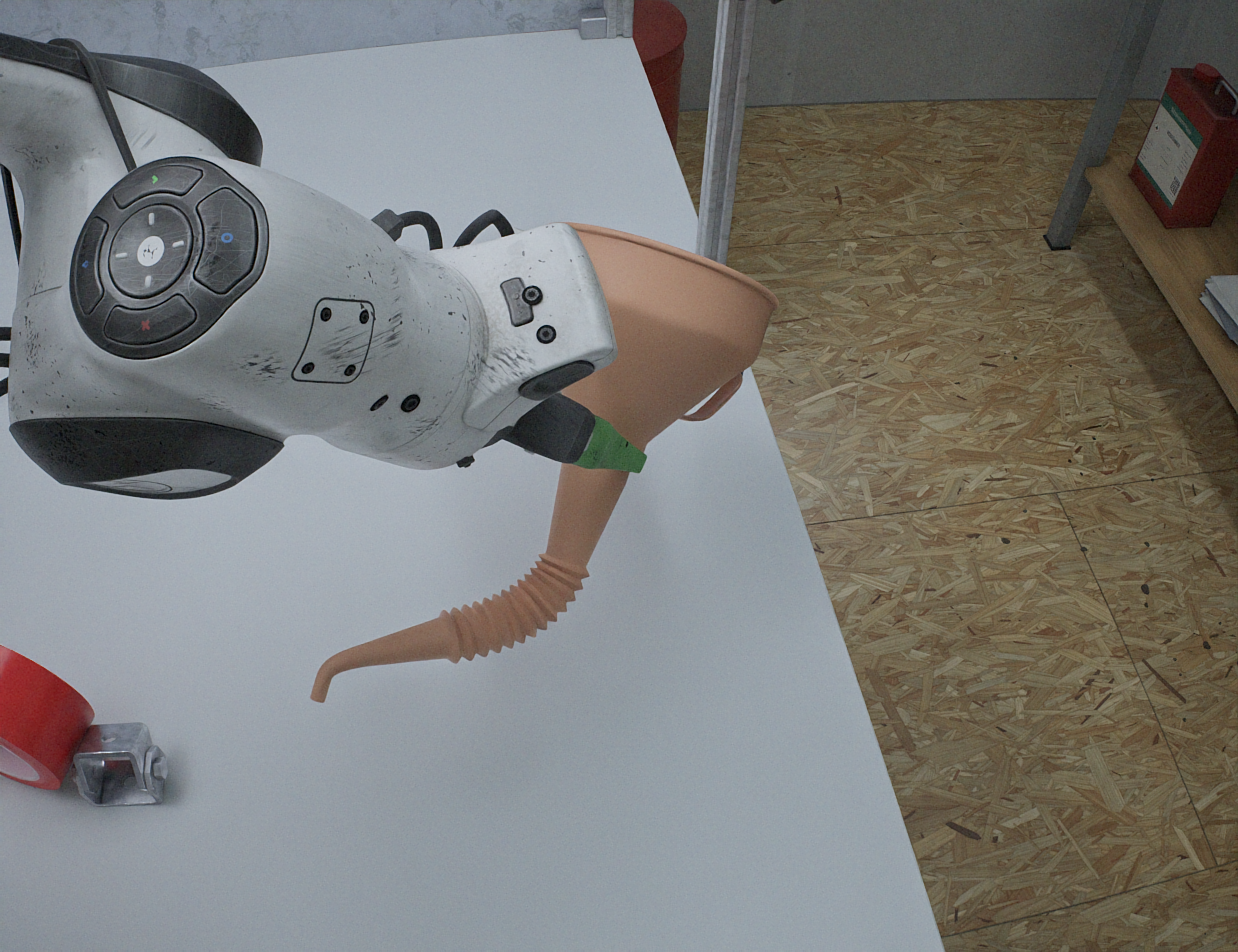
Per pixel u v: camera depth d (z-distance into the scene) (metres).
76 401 0.373
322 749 0.700
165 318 0.322
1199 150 1.822
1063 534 1.789
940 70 2.492
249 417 0.373
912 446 1.889
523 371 0.442
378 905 0.640
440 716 0.719
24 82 0.363
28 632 0.736
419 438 0.437
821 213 2.262
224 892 0.637
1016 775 1.526
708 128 0.749
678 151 2.368
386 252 0.385
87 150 0.393
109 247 0.331
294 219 0.340
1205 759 1.547
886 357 2.016
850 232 2.229
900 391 1.966
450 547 0.801
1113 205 1.993
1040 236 2.262
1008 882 1.429
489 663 0.745
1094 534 1.792
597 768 0.703
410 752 0.703
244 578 0.775
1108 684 1.620
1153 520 1.816
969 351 2.038
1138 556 1.769
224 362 0.334
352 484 0.831
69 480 0.395
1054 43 2.472
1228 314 1.796
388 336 0.382
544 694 0.733
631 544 0.810
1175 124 1.877
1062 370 2.022
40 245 0.392
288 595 0.769
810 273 2.145
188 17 1.122
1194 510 1.834
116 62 0.396
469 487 0.834
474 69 1.183
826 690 0.745
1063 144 2.482
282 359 0.346
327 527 0.806
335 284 0.353
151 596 0.761
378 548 0.797
